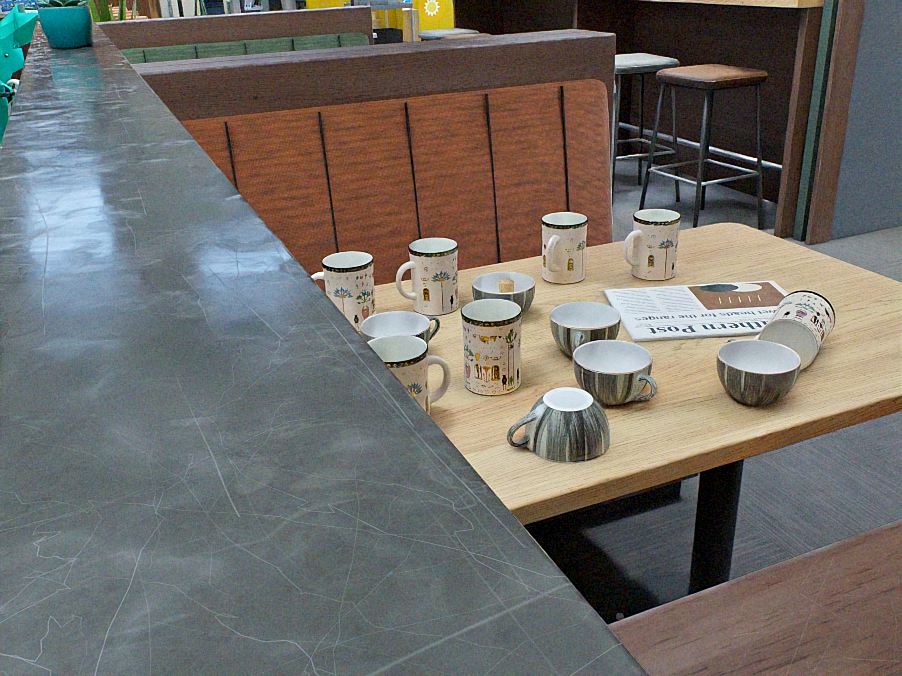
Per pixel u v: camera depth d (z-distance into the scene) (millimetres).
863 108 3720
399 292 1364
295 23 3563
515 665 159
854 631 258
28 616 176
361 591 179
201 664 162
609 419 1053
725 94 4715
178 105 1738
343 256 1349
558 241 1447
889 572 281
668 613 267
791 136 3780
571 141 2092
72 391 269
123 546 196
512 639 165
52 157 607
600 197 2168
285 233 1872
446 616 171
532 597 175
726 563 1578
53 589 183
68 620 174
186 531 200
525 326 1323
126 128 705
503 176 2041
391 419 245
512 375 1115
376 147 1909
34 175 556
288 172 1846
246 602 177
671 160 5267
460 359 1224
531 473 950
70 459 232
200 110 1758
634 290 1425
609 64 2092
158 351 294
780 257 1566
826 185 3783
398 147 1928
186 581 184
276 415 250
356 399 257
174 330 311
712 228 1740
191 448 234
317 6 9350
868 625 260
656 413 1062
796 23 4163
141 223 442
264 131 1813
